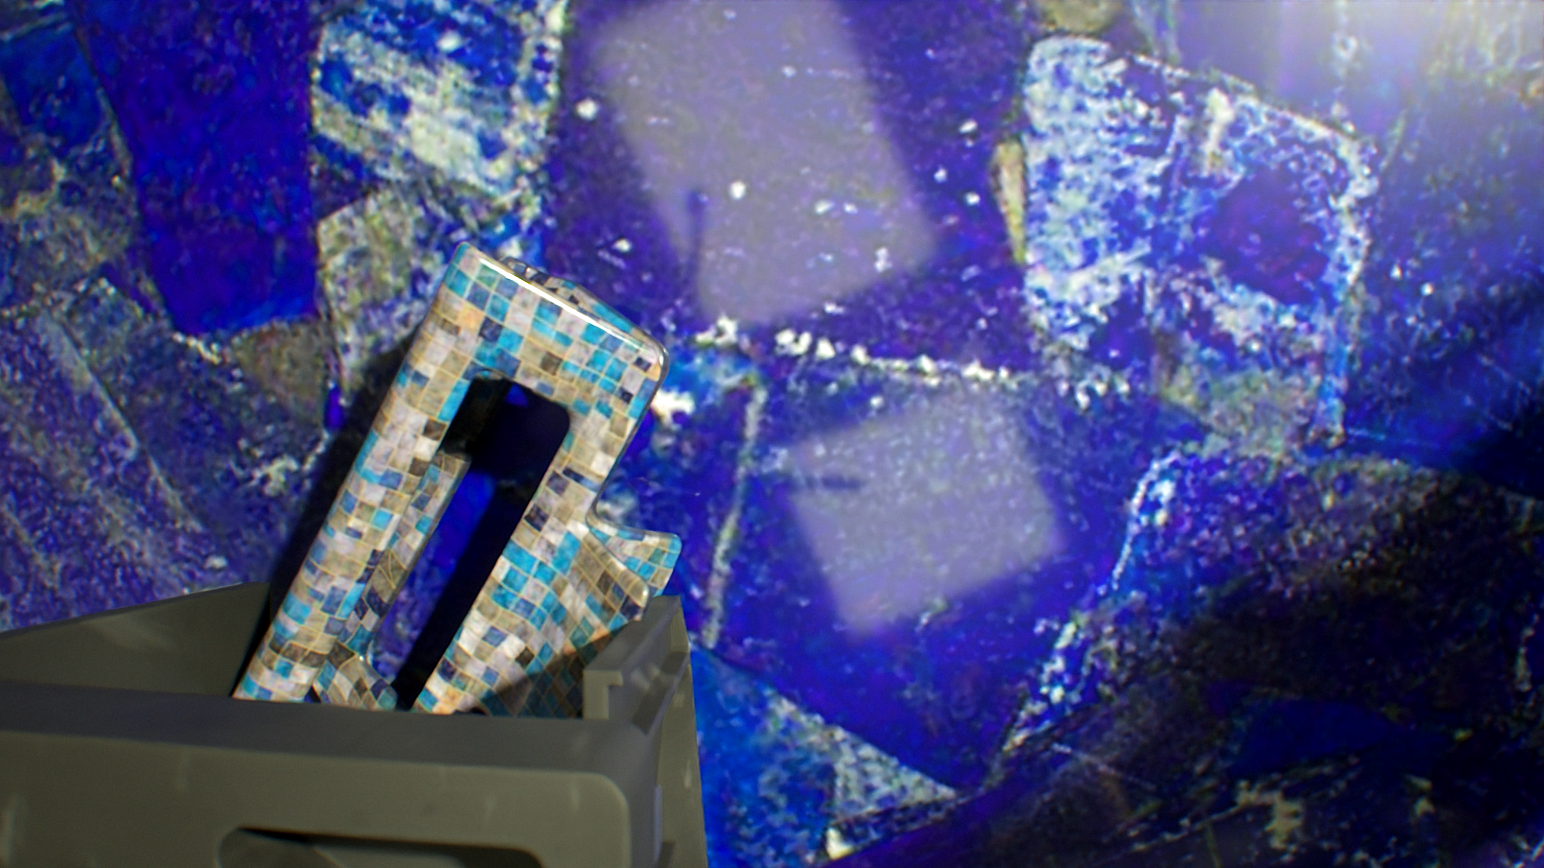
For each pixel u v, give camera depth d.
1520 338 0.174
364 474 0.156
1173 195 0.175
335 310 0.188
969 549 0.187
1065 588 0.187
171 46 0.183
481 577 0.194
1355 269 0.175
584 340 0.157
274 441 0.193
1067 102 0.174
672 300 0.184
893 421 0.184
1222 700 0.188
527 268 0.181
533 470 0.190
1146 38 0.172
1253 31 0.170
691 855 0.152
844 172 0.178
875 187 0.179
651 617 0.159
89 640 0.132
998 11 0.173
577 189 0.182
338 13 0.180
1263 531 0.183
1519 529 0.179
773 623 0.191
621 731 0.096
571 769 0.082
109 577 0.200
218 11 0.181
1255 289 0.177
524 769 0.082
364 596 0.191
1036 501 0.185
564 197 0.182
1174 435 0.181
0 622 0.204
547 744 0.090
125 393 0.194
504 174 0.182
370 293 0.187
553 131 0.181
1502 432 0.177
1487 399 0.176
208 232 0.187
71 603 0.202
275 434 0.192
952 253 0.179
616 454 0.165
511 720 0.098
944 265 0.180
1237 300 0.177
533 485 0.190
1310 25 0.169
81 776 0.082
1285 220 0.174
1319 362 0.178
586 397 0.161
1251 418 0.180
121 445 0.195
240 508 0.195
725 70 0.177
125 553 0.199
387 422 0.154
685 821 0.157
